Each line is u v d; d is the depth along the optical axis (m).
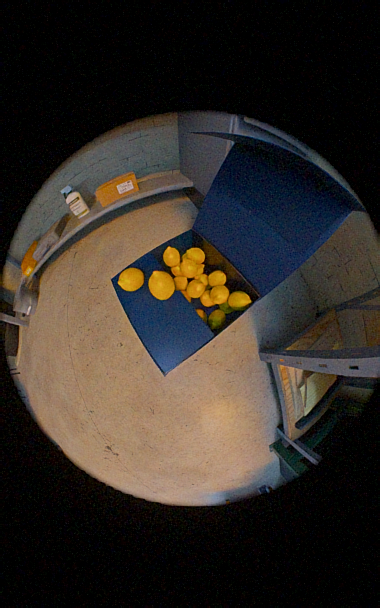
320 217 0.115
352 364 0.071
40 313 0.442
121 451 0.265
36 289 0.498
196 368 0.413
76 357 0.396
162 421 0.348
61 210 0.356
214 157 0.225
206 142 0.183
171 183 0.479
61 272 0.528
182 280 0.427
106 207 0.433
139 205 0.676
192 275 0.415
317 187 0.079
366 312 0.168
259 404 0.367
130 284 0.264
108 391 0.369
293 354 0.244
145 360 0.415
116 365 0.404
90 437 0.261
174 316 0.303
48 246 0.361
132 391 0.379
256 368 0.411
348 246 0.193
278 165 0.104
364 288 0.167
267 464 0.231
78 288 0.491
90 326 0.441
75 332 0.429
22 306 0.288
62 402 0.301
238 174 0.180
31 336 0.384
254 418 0.349
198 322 0.302
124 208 0.678
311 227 0.143
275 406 0.359
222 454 0.292
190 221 0.603
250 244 0.268
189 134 0.189
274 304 0.479
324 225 0.117
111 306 0.467
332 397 0.223
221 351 0.429
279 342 0.436
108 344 0.424
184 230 0.580
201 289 0.389
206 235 0.353
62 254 0.579
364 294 0.164
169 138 0.264
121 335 0.437
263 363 0.415
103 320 0.450
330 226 0.107
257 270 0.288
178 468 0.256
